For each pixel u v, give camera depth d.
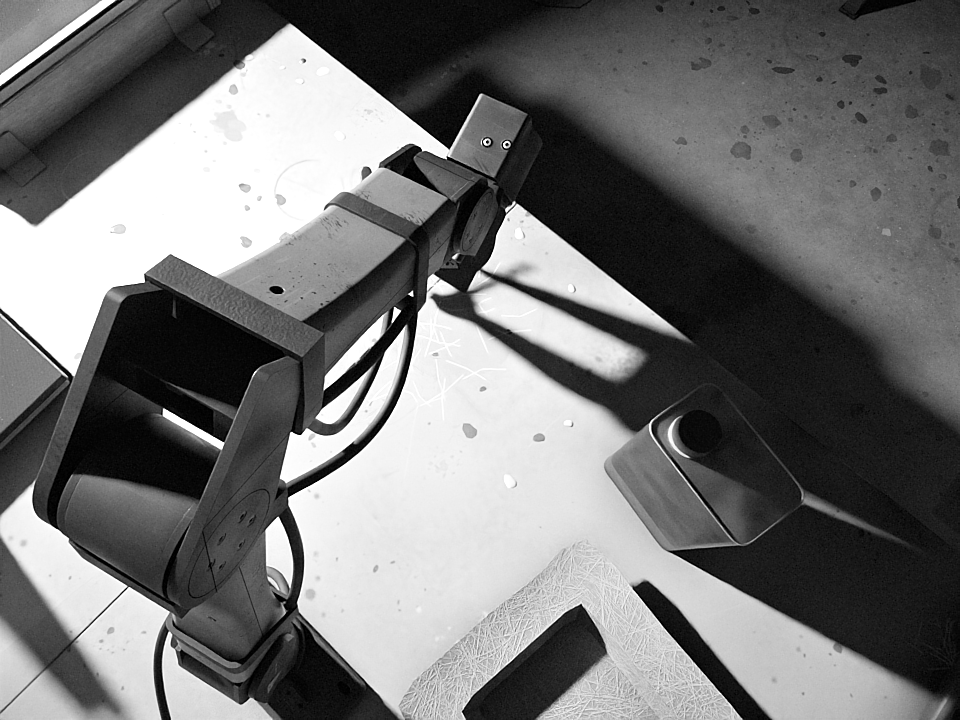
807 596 0.626
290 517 0.351
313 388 0.294
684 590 0.628
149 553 0.266
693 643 0.614
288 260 0.325
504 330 0.708
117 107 0.796
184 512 0.268
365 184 0.390
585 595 0.601
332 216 0.363
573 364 0.696
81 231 0.746
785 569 0.633
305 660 0.602
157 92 0.802
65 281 0.728
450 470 0.664
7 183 0.765
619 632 0.591
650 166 1.746
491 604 0.626
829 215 1.700
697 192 1.722
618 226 1.694
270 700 0.593
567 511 0.651
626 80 1.828
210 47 0.821
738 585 0.629
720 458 0.475
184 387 0.264
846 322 1.612
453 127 1.786
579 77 1.832
